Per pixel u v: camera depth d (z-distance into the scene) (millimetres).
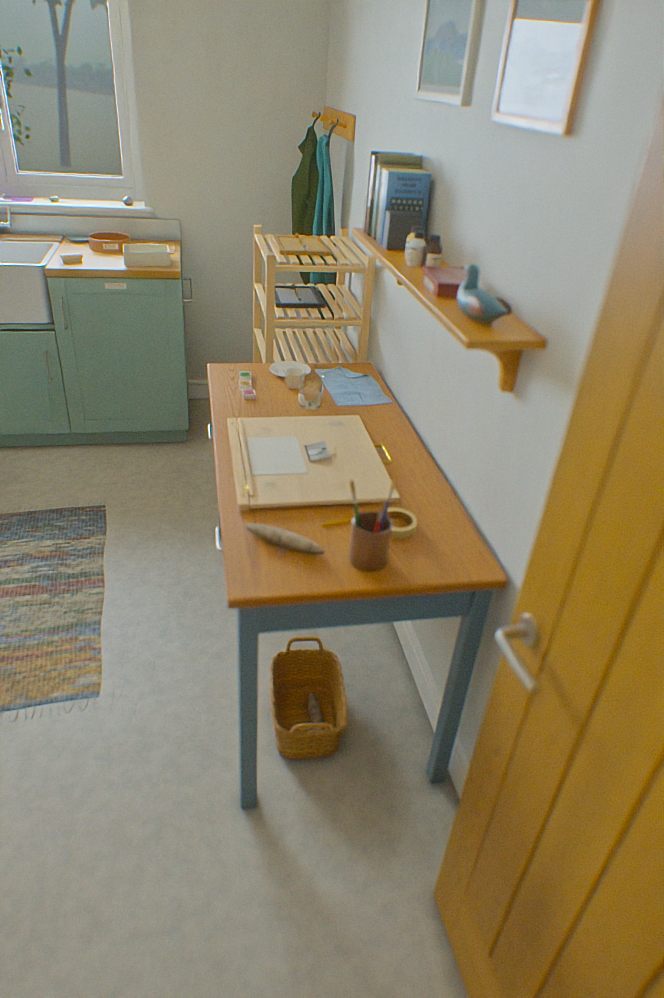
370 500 1688
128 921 1539
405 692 2167
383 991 1454
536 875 1115
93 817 1743
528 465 1409
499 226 1491
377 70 2369
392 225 1845
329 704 2095
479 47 1550
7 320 2973
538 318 1341
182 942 1509
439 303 1468
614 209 1086
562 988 1056
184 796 1809
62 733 1951
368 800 1835
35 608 2373
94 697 2068
